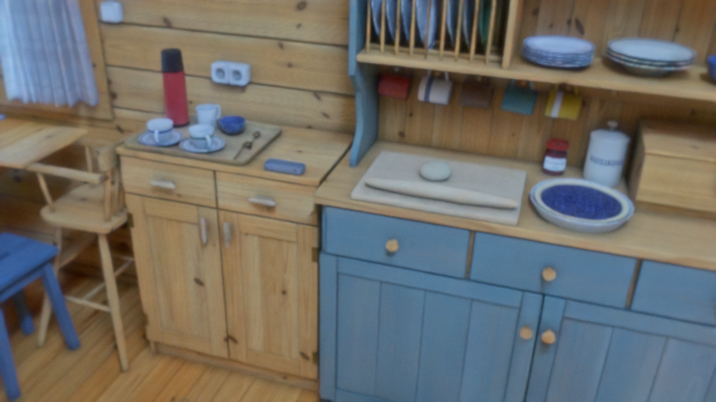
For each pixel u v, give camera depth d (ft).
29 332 8.533
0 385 7.725
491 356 6.351
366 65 6.442
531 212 5.906
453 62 5.893
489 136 6.953
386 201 5.940
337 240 6.276
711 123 6.246
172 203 7.048
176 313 7.780
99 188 8.272
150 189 7.053
